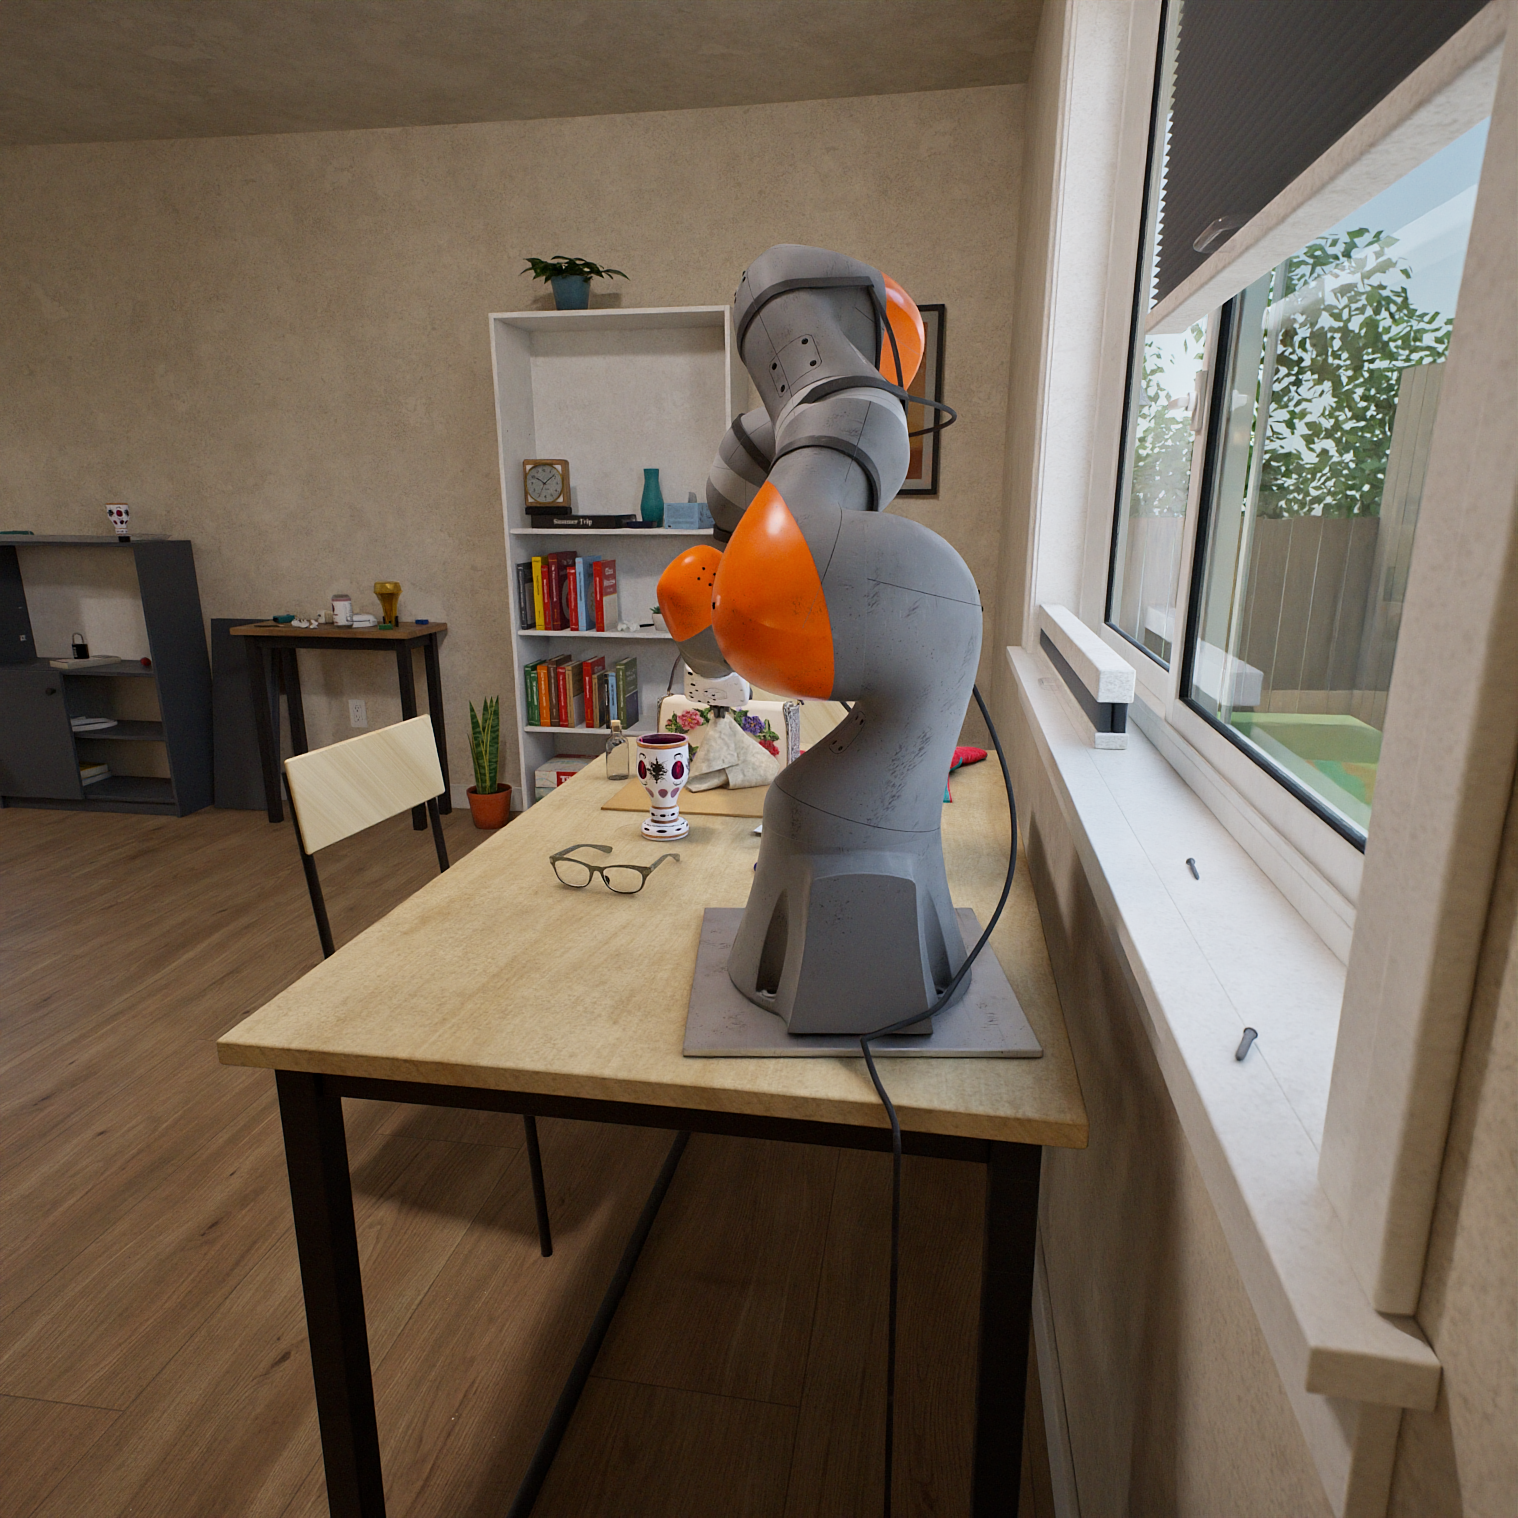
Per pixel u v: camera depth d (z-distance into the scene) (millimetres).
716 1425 1376
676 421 3555
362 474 3833
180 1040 2359
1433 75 483
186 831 3840
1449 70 468
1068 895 1413
